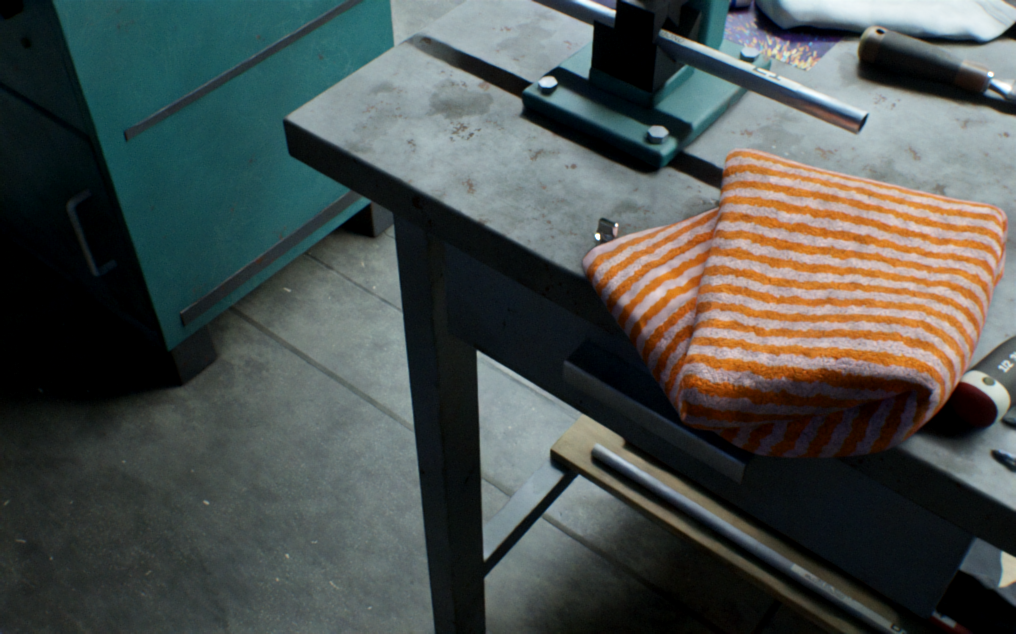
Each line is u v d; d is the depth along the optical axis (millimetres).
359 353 1916
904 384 640
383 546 1649
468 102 931
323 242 2113
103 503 1704
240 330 1955
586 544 1650
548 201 842
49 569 1624
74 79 1416
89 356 1914
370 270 2060
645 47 859
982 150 883
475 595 1448
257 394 1853
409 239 973
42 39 1408
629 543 1651
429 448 1188
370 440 1786
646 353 728
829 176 779
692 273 754
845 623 1342
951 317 673
